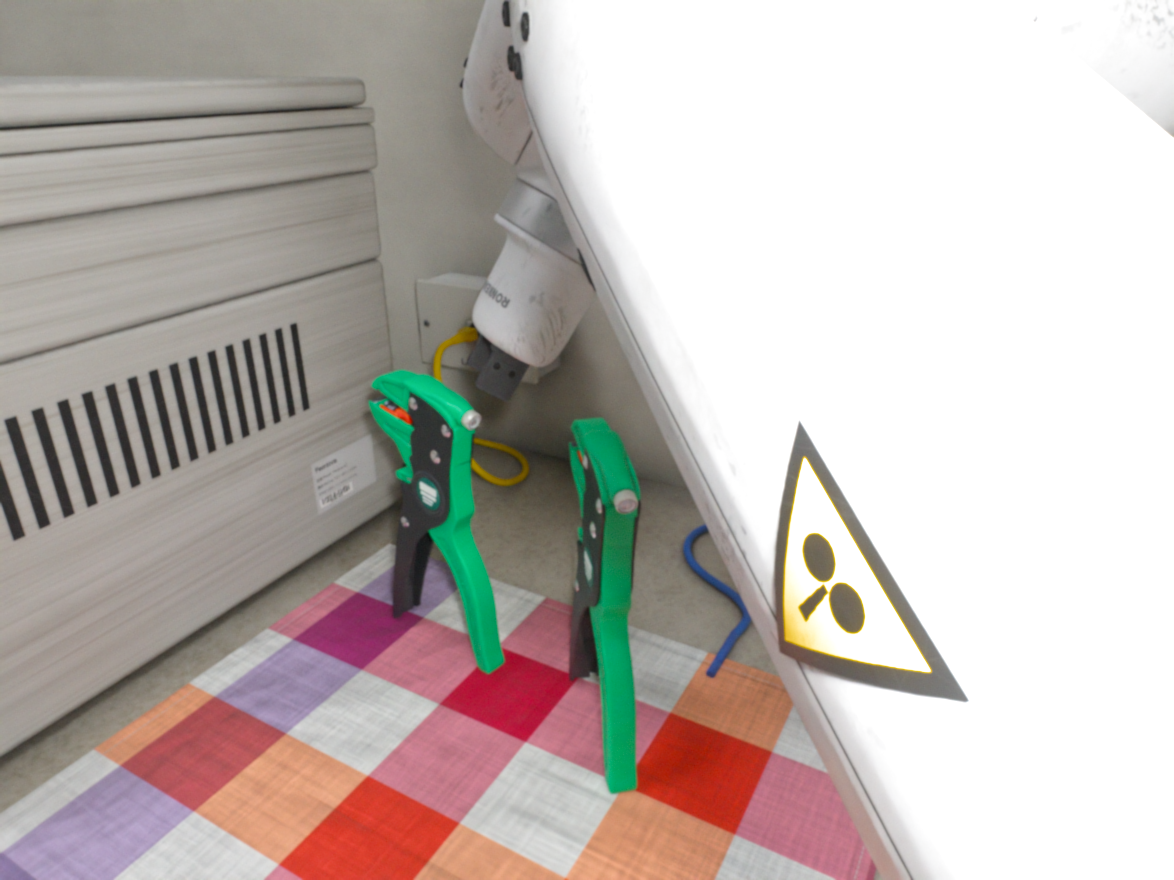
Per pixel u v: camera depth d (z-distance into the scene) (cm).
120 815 39.4
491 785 40.9
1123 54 16.1
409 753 42.8
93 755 42.8
